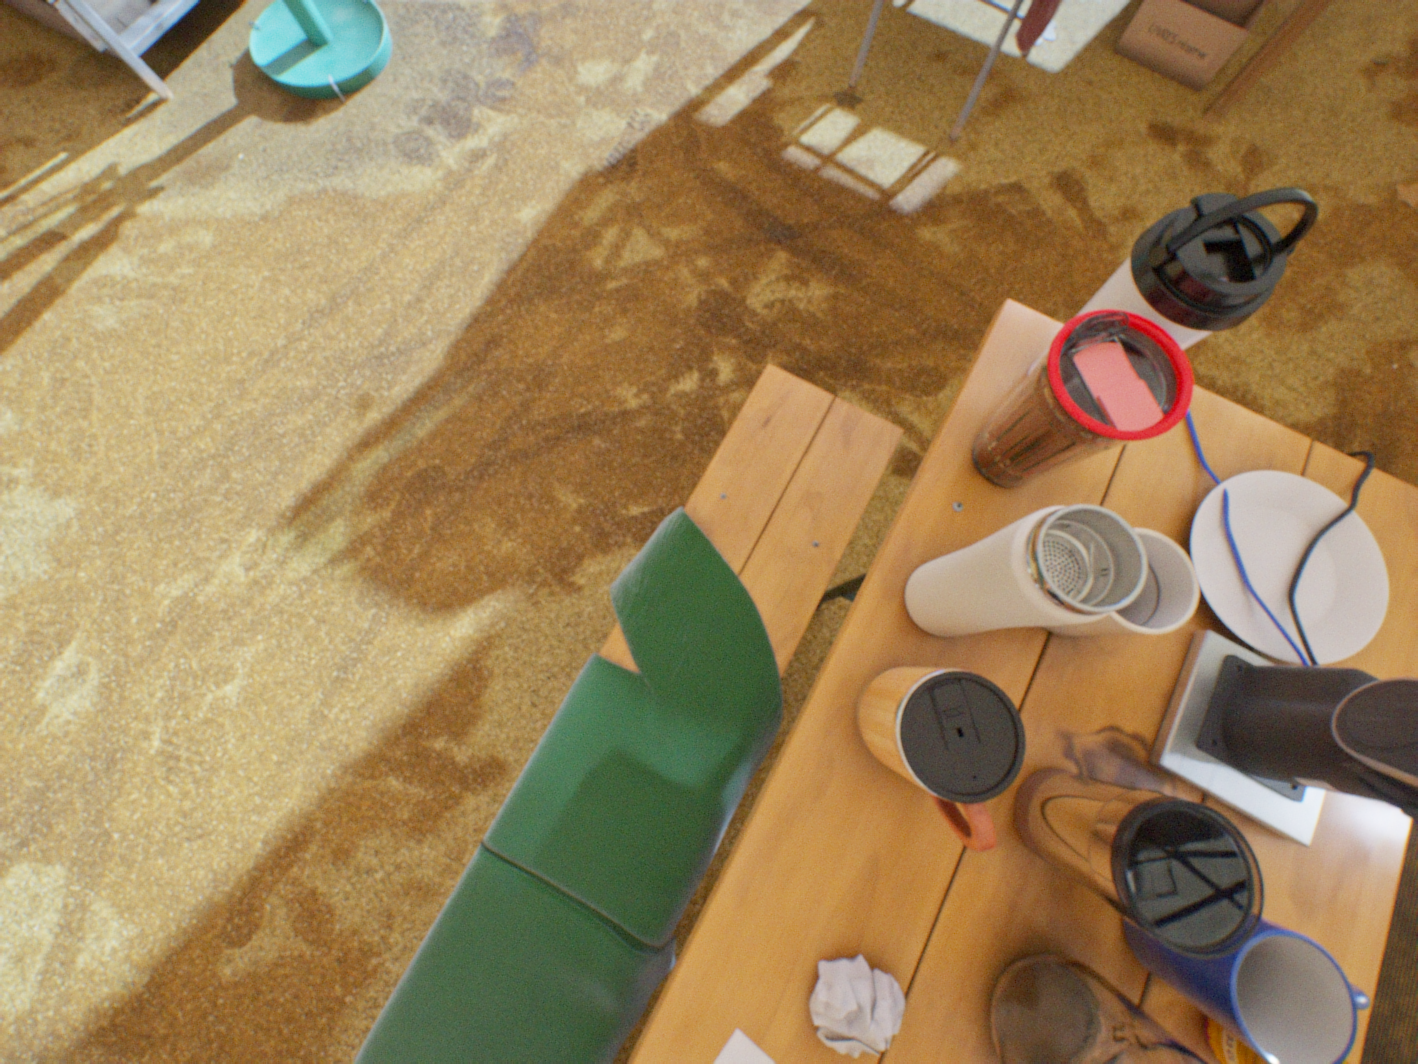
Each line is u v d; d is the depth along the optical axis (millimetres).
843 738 444
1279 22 1701
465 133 1522
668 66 1597
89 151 1475
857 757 441
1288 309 1458
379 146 1504
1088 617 285
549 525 1268
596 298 1411
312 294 1392
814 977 405
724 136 1543
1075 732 450
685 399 1351
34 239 1408
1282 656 454
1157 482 504
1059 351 360
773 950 408
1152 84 1629
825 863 423
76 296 1373
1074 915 419
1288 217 1528
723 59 1608
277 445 1296
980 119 1581
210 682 1169
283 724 1153
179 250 1412
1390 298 1474
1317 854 433
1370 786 348
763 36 1633
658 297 1416
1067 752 445
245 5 1609
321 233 1435
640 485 1296
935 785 330
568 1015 644
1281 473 492
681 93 1574
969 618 374
